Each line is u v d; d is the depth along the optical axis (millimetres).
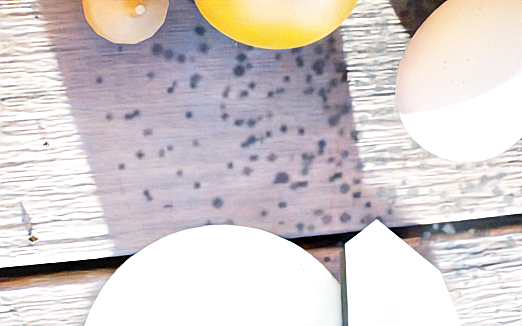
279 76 345
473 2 325
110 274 345
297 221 357
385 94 355
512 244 379
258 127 346
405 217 366
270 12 291
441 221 372
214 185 347
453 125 319
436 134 323
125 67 331
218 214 349
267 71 343
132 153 338
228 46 338
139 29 304
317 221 358
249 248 156
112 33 305
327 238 373
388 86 355
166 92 336
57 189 334
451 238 374
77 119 331
